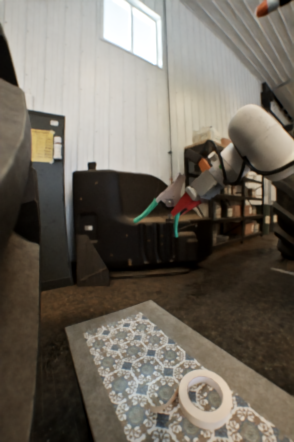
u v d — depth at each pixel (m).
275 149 0.227
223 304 1.341
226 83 3.932
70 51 1.853
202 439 0.188
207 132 2.635
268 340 0.886
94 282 1.761
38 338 0.187
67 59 1.850
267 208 4.379
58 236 1.641
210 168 0.378
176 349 0.364
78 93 1.988
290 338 0.874
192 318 1.189
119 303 1.430
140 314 0.514
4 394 0.129
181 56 2.951
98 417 0.218
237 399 0.237
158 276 2.035
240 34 3.526
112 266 1.979
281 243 1.975
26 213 0.263
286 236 1.762
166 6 2.633
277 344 0.846
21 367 0.154
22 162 0.129
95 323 0.463
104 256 1.922
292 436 0.178
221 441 0.183
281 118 6.677
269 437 0.181
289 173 0.227
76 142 2.074
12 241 0.231
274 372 0.680
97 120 2.195
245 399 0.236
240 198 3.327
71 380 0.686
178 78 2.963
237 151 0.301
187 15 2.970
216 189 0.386
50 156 1.519
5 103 0.160
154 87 2.669
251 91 4.788
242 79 4.436
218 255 2.780
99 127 2.222
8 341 0.159
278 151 0.226
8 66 0.226
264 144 0.233
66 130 1.979
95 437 0.192
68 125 1.986
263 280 1.711
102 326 0.450
